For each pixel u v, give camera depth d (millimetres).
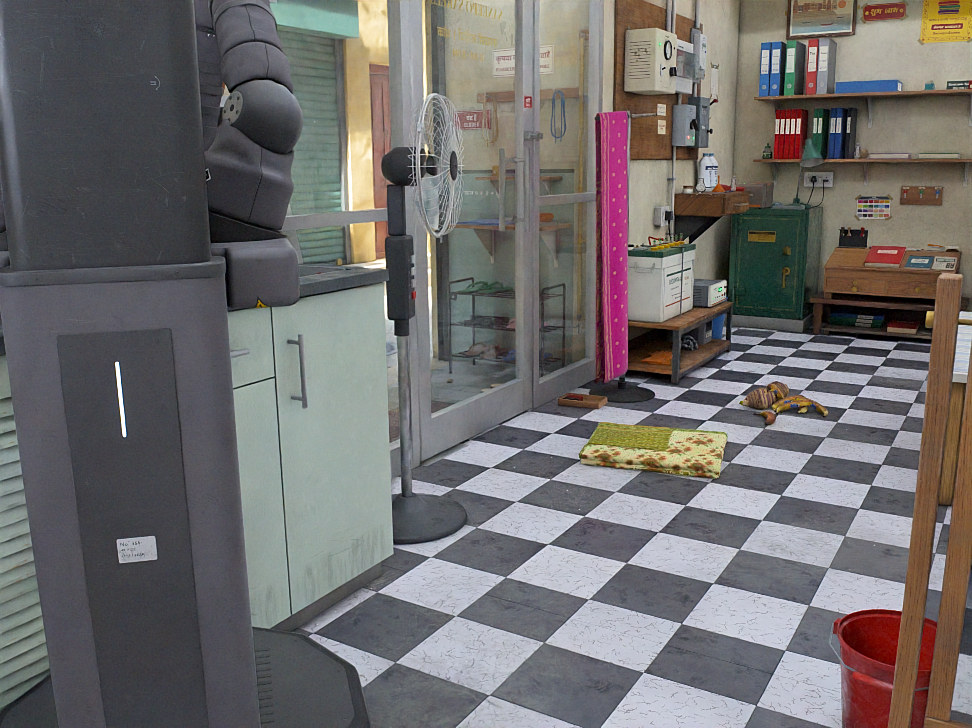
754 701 1839
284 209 1305
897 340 5520
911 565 1201
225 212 1245
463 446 3549
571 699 1860
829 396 4226
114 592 1100
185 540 1109
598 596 2306
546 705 1840
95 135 1001
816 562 2477
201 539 1116
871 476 3145
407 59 3001
